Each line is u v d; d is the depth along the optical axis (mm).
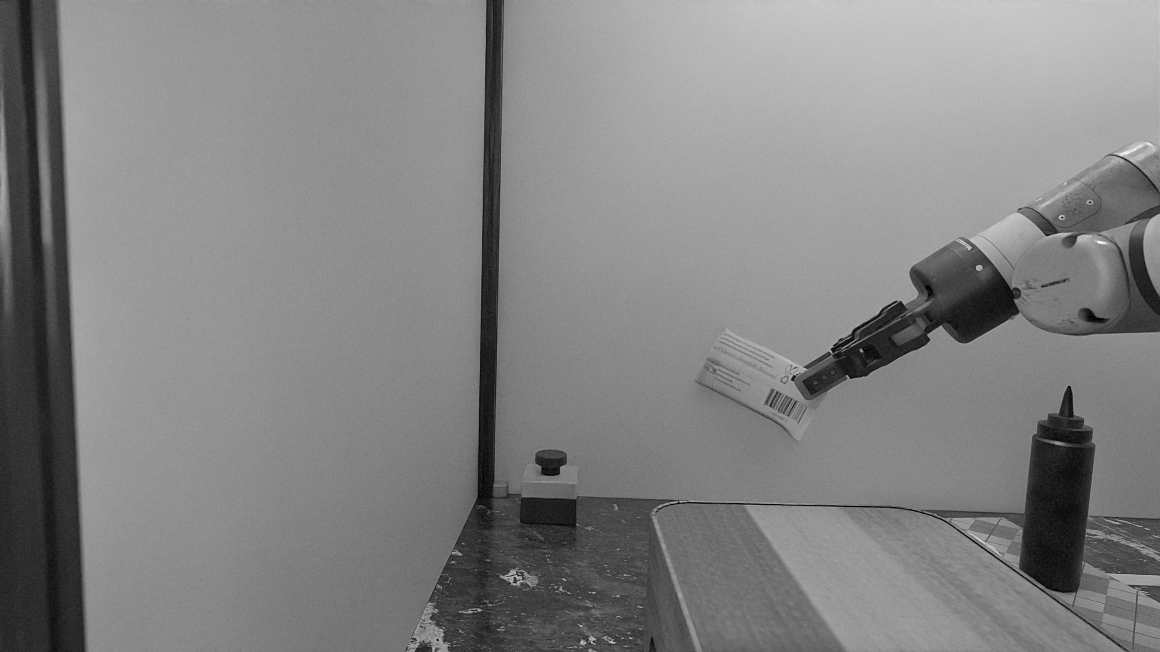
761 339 958
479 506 936
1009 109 920
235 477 300
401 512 573
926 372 958
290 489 356
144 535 240
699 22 916
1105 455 965
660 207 942
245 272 303
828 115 925
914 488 975
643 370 966
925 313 557
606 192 941
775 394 627
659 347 962
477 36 844
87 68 205
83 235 206
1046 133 922
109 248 217
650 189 940
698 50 920
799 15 912
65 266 172
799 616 363
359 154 442
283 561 351
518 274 955
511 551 802
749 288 951
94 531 215
